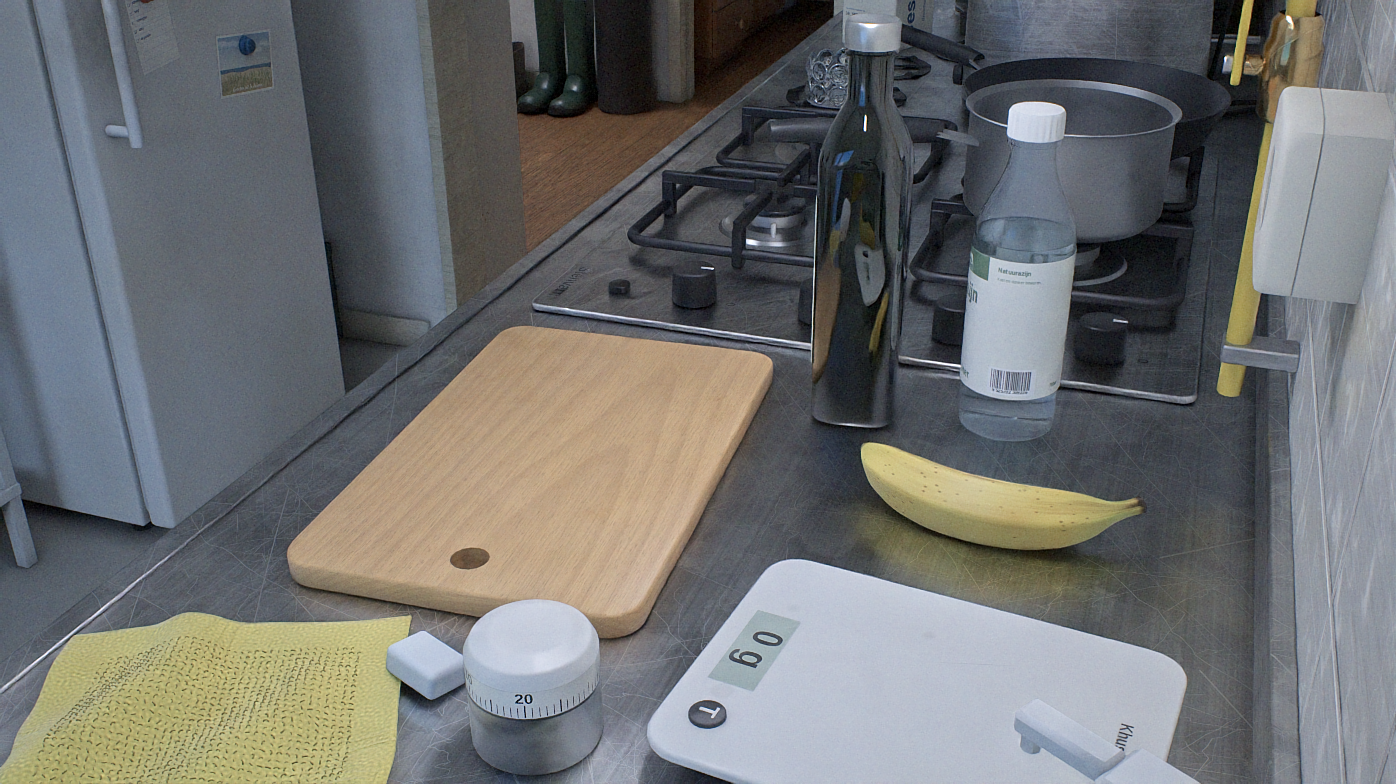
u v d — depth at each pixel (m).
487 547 0.766
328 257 3.097
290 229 2.584
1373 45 0.706
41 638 0.717
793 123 1.071
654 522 0.787
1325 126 0.595
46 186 2.148
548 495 0.815
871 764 0.605
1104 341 0.977
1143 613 0.732
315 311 2.700
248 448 2.563
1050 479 0.856
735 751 0.614
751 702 0.643
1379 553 0.466
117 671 0.692
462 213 3.022
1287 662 0.623
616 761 0.634
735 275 1.144
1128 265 1.155
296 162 2.570
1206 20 1.470
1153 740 0.617
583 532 0.778
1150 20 1.467
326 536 0.777
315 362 2.726
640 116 4.855
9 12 2.024
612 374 0.958
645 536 0.774
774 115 1.445
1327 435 0.645
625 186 1.362
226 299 2.438
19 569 2.369
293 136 2.550
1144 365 0.985
